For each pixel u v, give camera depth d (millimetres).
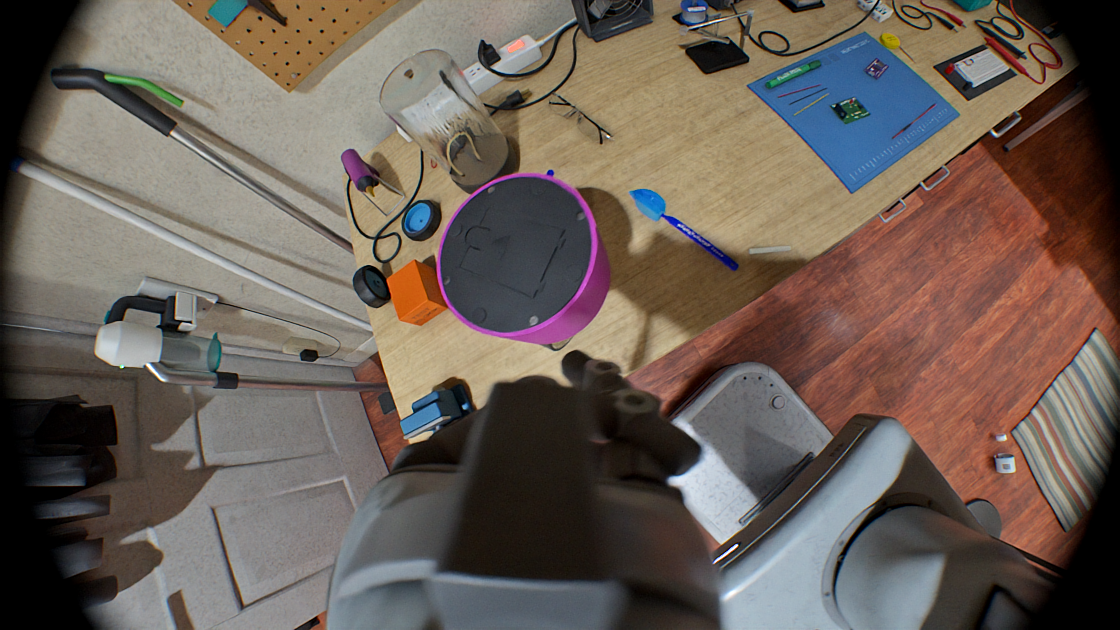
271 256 686
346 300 1016
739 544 261
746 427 788
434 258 491
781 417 768
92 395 420
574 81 502
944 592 110
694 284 388
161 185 378
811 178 372
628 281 409
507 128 512
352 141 575
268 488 757
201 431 656
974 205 863
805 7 418
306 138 508
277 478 806
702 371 1075
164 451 528
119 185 324
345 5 338
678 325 383
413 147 563
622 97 471
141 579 346
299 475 888
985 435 708
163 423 557
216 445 676
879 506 201
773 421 772
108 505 328
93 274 383
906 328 891
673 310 388
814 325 999
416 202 498
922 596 119
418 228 500
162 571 387
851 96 372
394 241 522
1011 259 778
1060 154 738
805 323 1010
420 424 359
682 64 459
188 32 251
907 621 118
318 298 926
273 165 508
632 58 485
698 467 798
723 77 436
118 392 480
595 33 501
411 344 470
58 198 262
